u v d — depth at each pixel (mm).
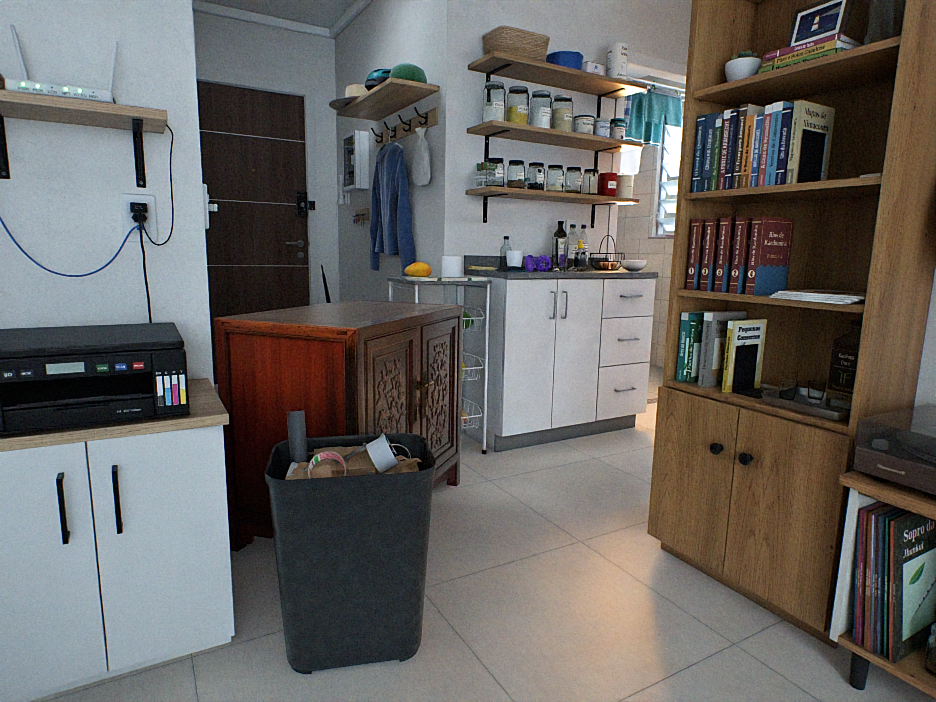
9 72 1347
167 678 1351
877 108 1524
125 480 1240
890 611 1265
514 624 1574
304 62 4170
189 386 1558
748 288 1632
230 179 4050
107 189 1477
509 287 2717
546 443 3069
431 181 3047
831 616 1459
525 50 2783
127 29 1446
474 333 2995
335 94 4312
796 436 1480
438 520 2169
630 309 3130
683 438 1793
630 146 3188
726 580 1775
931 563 1335
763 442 1561
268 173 4167
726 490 1671
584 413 3081
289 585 1317
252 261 4206
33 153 1392
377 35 3545
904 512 1295
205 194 1607
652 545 2018
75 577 1221
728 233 1681
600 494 2435
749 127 1590
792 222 1650
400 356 1915
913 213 1350
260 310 4287
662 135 5074
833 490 1409
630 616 1620
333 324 1705
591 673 1397
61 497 1152
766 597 1584
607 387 3136
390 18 3360
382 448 1397
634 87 3120
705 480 1732
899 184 1299
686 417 1777
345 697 1306
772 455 1541
